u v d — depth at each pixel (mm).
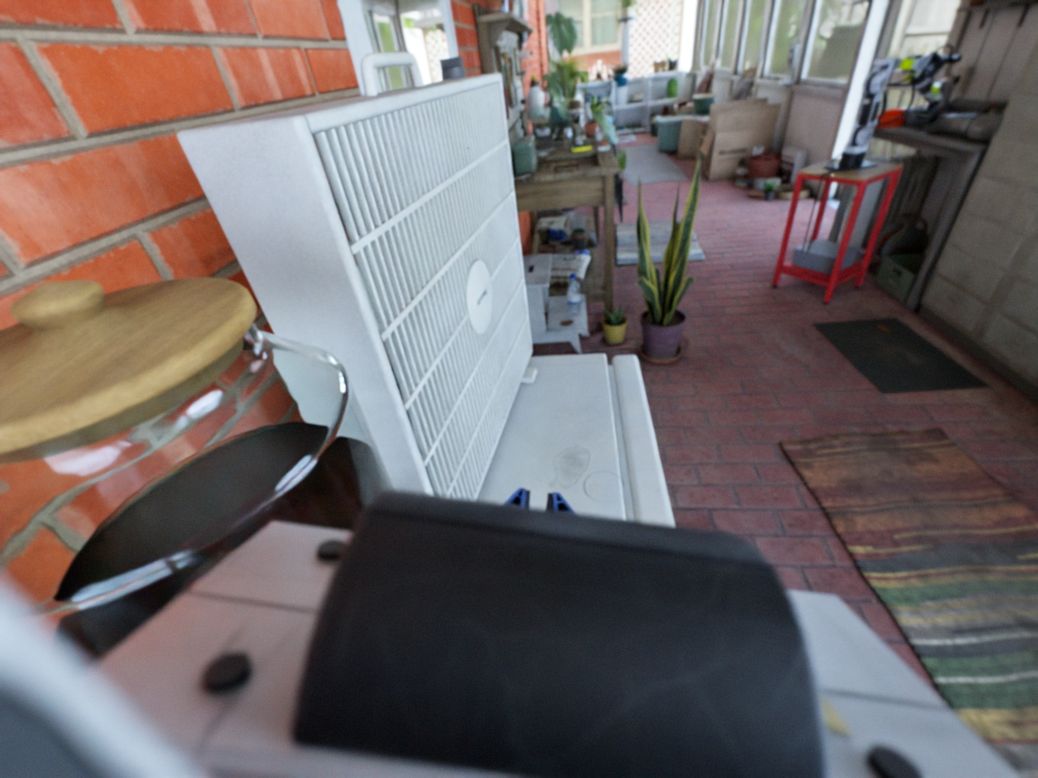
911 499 1505
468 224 568
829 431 1801
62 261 342
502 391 752
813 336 2347
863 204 2817
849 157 2308
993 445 1650
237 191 320
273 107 592
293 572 89
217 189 323
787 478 1640
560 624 60
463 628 60
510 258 769
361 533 69
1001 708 1039
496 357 713
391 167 395
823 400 1950
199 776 55
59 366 171
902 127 2482
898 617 1217
